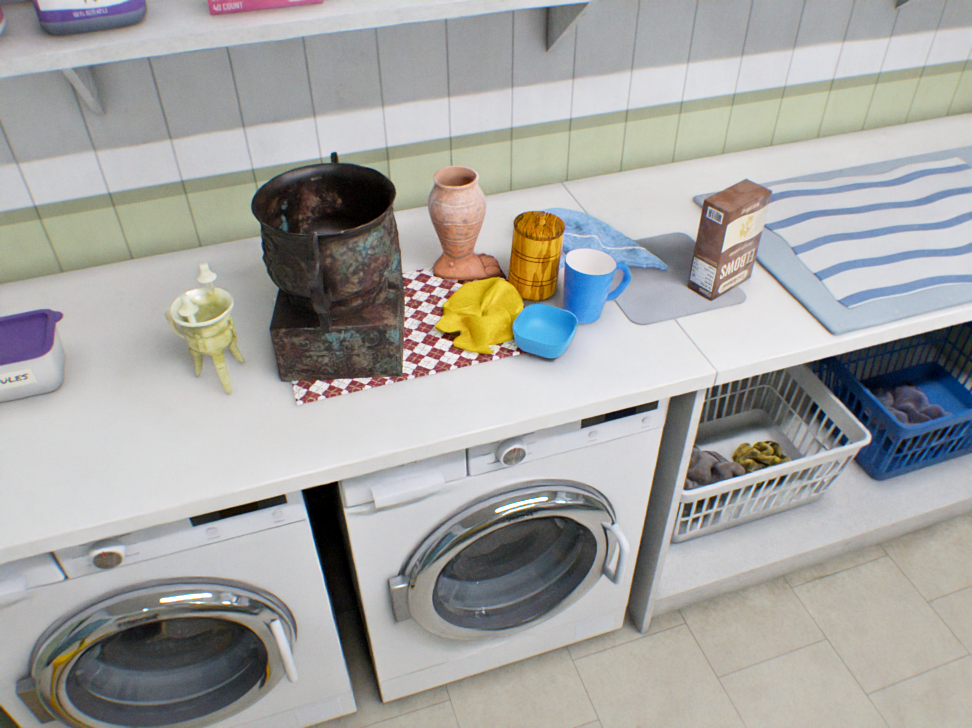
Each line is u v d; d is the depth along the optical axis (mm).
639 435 1479
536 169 1779
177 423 1259
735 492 2131
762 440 2270
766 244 1598
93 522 1115
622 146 1812
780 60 1798
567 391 1304
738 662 1901
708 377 1338
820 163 1876
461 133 1666
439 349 1378
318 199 1320
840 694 1836
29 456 1209
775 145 1947
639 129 1798
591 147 1788
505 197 1769
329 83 1512
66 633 1282
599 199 1759
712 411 2364
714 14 1673
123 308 1484
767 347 1380
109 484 1167
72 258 1567
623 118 1766
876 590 2040
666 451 1595
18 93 1349
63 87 1367
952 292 1473
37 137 1404
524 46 1588
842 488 2140
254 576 1387
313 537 1425
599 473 1515
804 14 1741
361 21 1196
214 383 1327
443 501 1420
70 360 1375
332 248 1158
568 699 1840
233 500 1168
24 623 1280
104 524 1117
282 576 1411
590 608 1839
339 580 2086
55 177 1459
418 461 1326
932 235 1617
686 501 1843
